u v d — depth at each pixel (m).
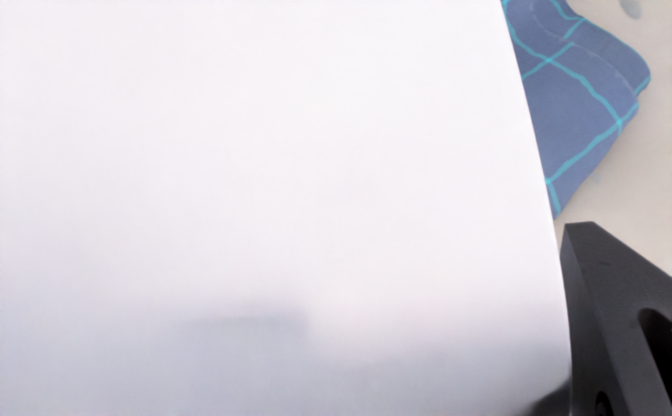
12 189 0.099
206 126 0.099
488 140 0.101
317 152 0.100
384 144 0.100
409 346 0.110
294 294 0.104
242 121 0.099
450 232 0.104
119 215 0.100
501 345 0.112
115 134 0.099
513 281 0.107
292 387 0.110
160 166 0.099
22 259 0.100
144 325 0.103
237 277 0.103
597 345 0.117
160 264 0.101
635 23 0.329
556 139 0.292
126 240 0.100
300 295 0.104
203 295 0.103
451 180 0.101
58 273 0.101
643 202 0.303
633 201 0.303
